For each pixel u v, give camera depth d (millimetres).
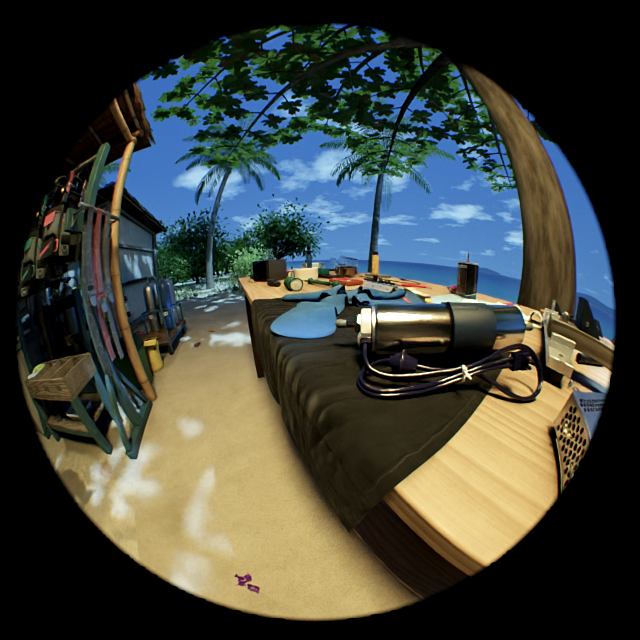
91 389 829
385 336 147
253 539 339
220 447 801
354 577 168
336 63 928
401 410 107
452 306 133
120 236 2033
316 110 2673
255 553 273
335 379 143
